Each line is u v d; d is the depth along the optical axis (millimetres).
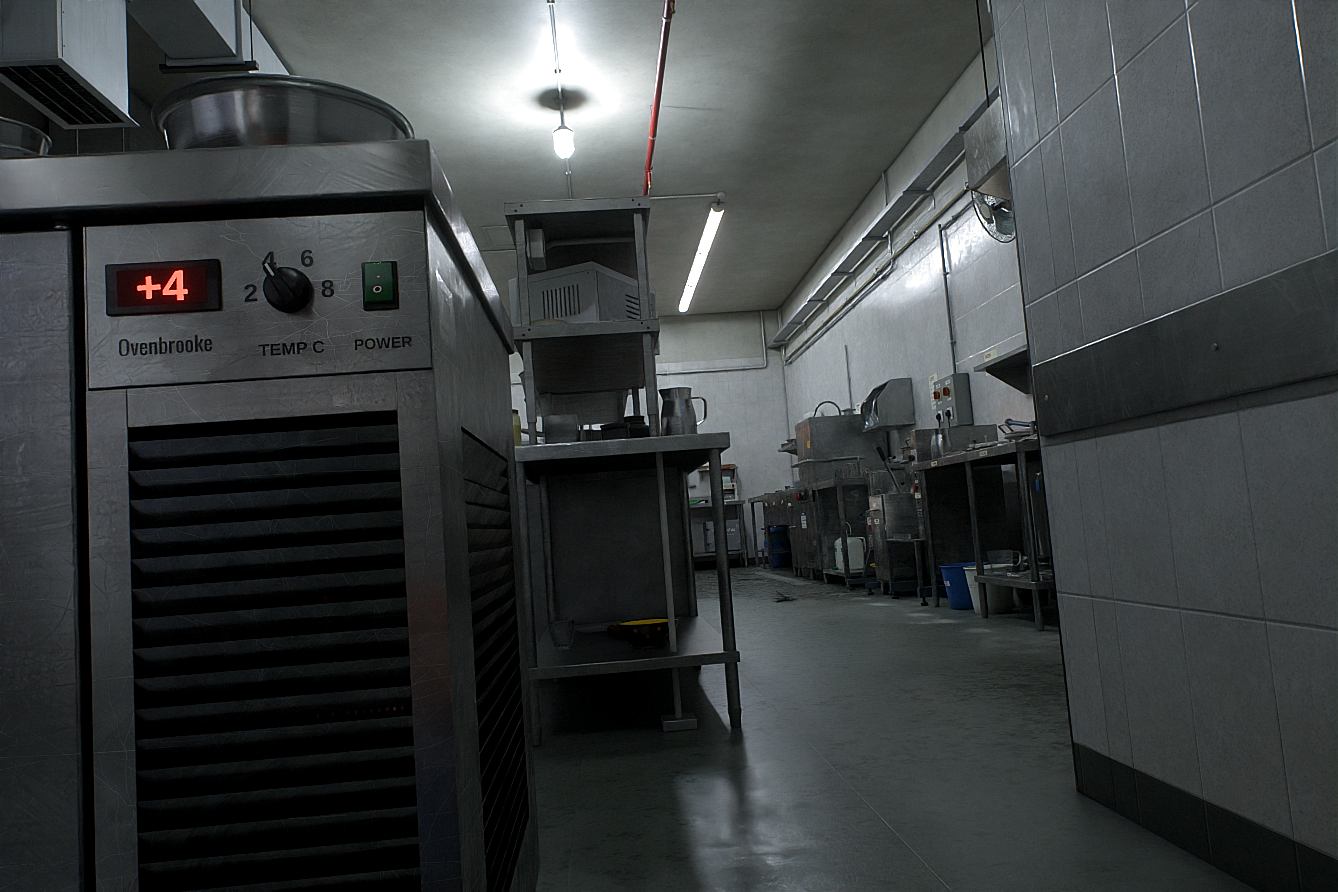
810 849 1708
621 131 6857
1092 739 1850
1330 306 1167
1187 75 1425
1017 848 1636
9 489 707
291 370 730
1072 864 1546
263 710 711
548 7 5176
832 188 8396
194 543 721
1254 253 1308
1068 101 1774
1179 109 1450
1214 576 1443
